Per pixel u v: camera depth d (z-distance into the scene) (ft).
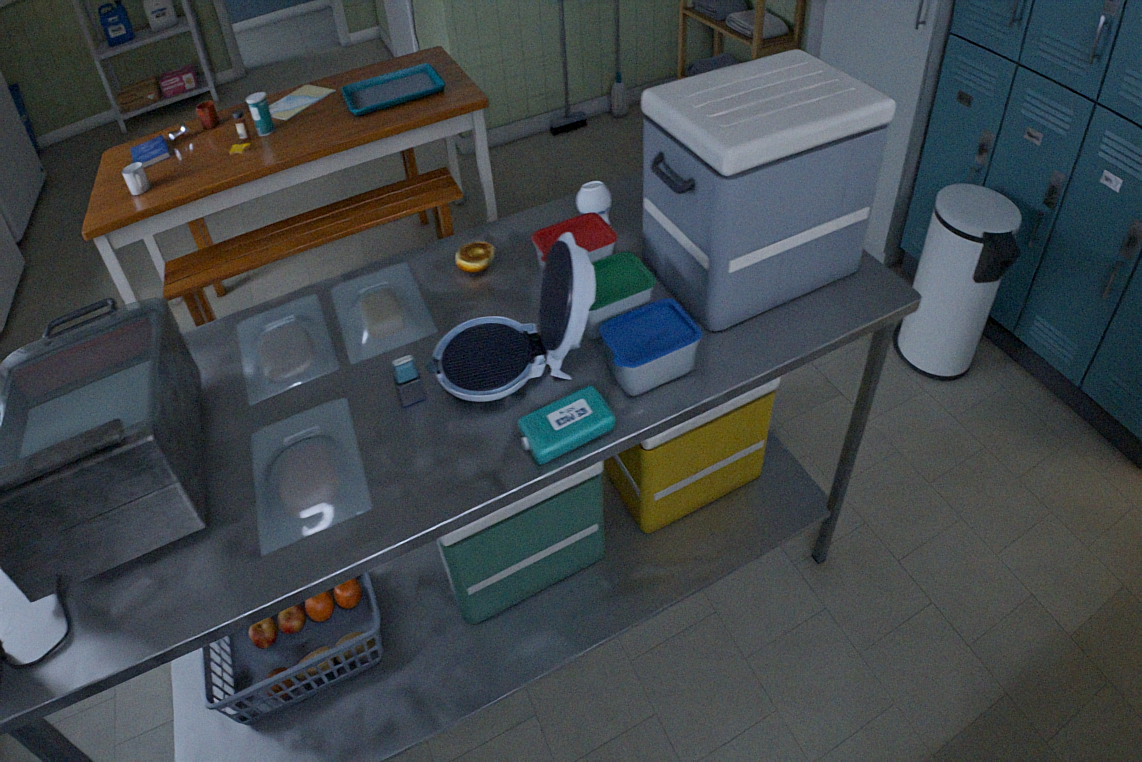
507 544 5.346
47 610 3.427
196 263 8.631
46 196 14.291
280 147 8.520
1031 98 7.032
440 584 6.053
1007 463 7.397
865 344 8.903
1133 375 6.810
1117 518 6.756
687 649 6.254
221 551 3.648
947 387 8.267
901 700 5.754
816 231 4.476
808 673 6.006
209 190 8.000
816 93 4.272
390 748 5.095
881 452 7.655
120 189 8.207
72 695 3.116
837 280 4.908
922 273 7.971
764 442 6.295
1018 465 7.363
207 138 9.004
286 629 5.654
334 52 18.719
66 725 6.001
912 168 9.055
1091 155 6.574
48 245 12.640
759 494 6.478
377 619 5.221
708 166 4.033
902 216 9.536
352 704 5.348
